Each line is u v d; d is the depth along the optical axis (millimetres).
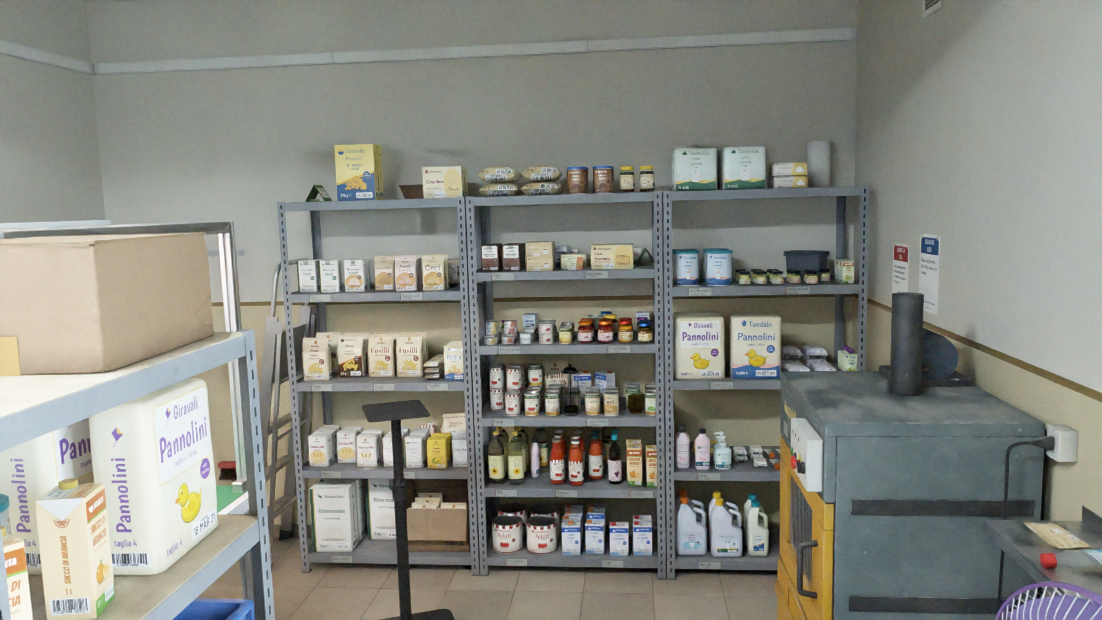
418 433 4280
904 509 2269
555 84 4297
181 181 4562
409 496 4429
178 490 1489
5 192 3895
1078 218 2104
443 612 3780
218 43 4444
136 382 1267
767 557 4082
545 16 4258
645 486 4093
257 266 4580
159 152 4553
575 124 4312
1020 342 2430
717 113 4235
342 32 4371
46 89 4179
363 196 4041
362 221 4489
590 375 4308
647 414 4054
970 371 2794
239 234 4567
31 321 1241
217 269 4605
